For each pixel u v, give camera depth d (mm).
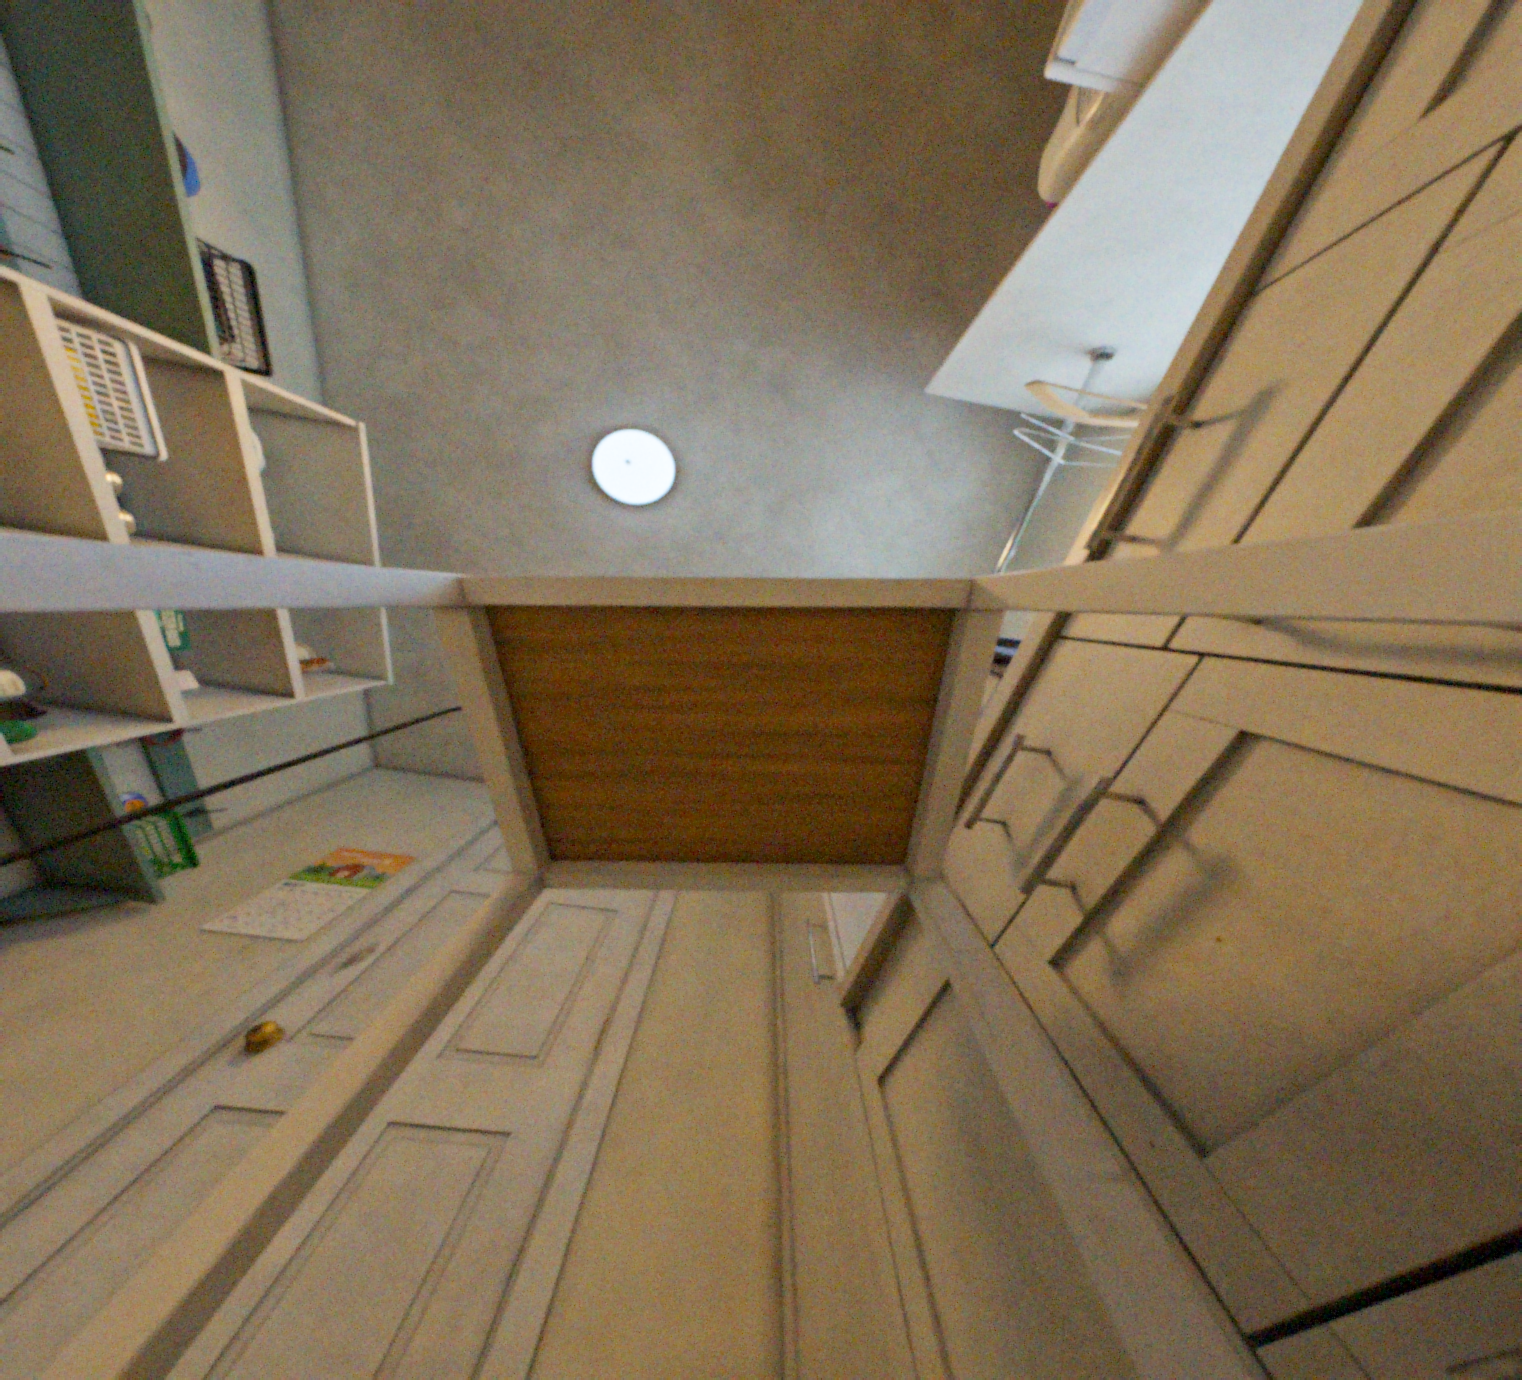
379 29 1289
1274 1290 226
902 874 477
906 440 1712
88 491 947
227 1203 213
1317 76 558
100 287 1079
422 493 1816
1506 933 192
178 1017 1072
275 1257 751
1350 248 317
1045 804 469
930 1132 525
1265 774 293
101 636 1087
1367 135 326
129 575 165
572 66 1314
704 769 447
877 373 1622
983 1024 312
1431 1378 179
